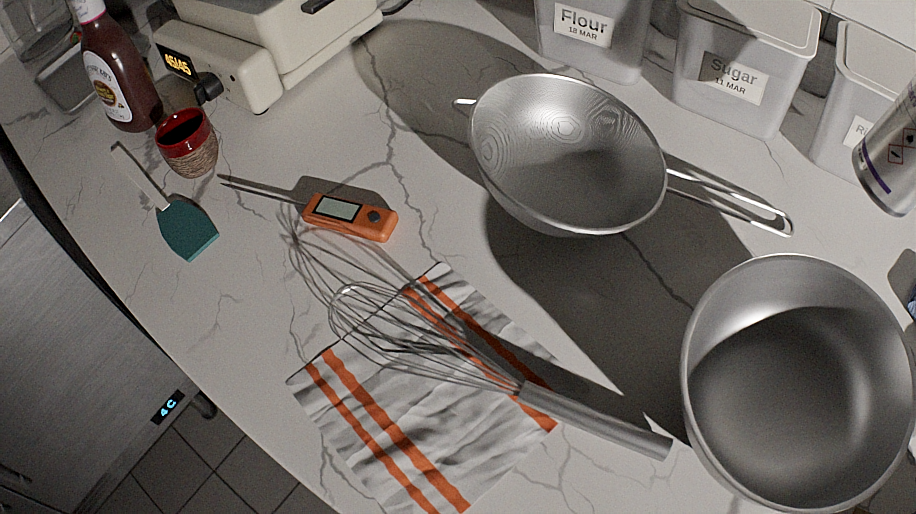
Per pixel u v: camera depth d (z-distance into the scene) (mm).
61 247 720
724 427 362
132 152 638
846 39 465
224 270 501
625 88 630
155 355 985
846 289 348
